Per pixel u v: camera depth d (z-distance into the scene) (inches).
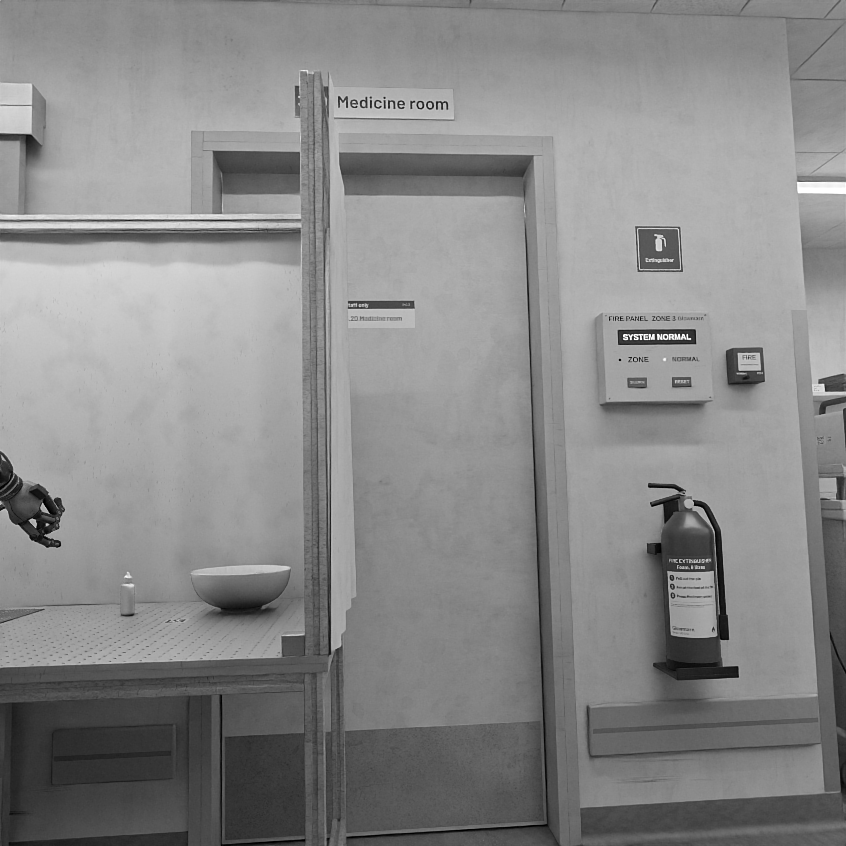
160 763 85.17
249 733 91.67
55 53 92.62
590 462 93.39
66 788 85.00
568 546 91.60
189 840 85.00
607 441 93.81
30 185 90.89
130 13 93.86
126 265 83.20
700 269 96.90
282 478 82.16
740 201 98.22
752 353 94.27
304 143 54.50
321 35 95.63
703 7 98.48
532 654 95.34
